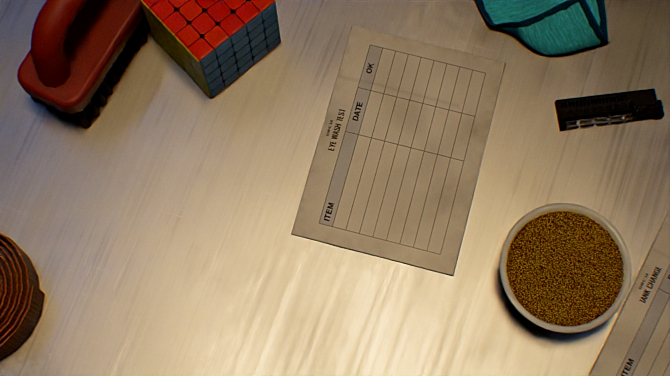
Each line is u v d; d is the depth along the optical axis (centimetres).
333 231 69.8
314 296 68.8
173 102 72.7
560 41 72.1
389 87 72.5
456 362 67.5
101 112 72.6
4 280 67.2
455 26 73.9
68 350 68.1
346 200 70.4
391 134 71.6
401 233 69.7
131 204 70.8
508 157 71.2
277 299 68.8
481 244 69.6
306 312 68.5
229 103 72.6
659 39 73.4
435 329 68.1
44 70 66.4
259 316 68.5
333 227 69.9
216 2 67.9
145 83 73.2
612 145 71.3
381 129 71.7
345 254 69.5
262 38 70.8
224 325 68.4
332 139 71.6
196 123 72.3
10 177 71.5
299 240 69.9
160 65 73.5
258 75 73.2
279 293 68.9
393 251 69.3
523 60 73.1
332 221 70.0
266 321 68.4
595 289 65.2
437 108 72.0
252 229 70.1
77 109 68.8
